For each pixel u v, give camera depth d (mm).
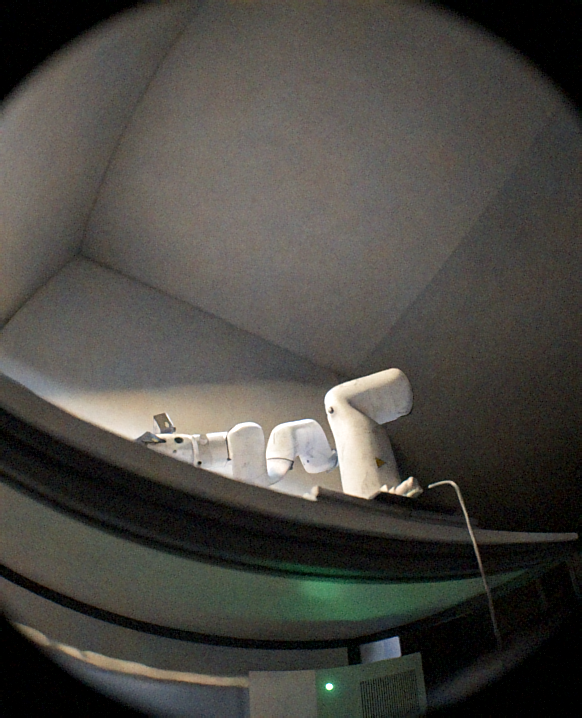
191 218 2534
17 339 1681
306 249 2747
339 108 2039
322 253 2772
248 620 714
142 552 384
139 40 1203
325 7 1467
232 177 2356
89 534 360
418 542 377
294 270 2857
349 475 527
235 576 434
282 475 743
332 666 1265
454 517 460
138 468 257
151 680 842
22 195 1225
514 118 1921
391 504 410
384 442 560
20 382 1524
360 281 2935
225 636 1024
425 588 596
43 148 1160
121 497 247
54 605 874
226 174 2338
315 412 2883
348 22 1554
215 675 1004
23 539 432
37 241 1686
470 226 2603
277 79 1885
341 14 1506
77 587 639
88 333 2101
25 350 1677
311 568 287
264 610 613
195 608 623
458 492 388
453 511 456
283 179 2387
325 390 3207
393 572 323
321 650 1332
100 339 2133
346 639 1235
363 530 340
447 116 2015
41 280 2036
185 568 417
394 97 1958
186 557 266
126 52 1200
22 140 937
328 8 1472
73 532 364
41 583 746
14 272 1544
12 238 1342
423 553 370
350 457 548
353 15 1506
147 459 267
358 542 333
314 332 3237
